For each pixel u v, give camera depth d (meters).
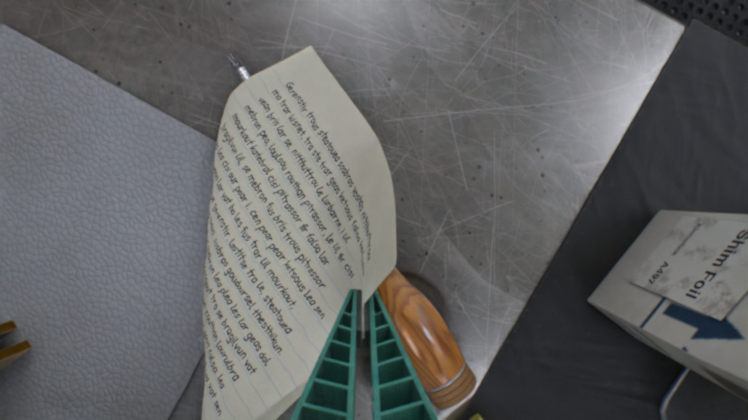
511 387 0.225
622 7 0.218
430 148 0.224
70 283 0.230
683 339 0.152
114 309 0.230
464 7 0.220
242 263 0.196
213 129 0.227
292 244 0.195
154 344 0.230
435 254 0.225
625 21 0.218
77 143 0.227
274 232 0.197
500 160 0.223
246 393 0.186
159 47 0.226
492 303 0.225
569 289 0.222
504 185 0.223
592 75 0.219
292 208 0.199
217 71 0.226
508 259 0.224
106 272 0.229
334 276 0.187
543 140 0.221
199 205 0.226
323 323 0.186
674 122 0.218
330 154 0.200
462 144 0.223
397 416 0.097
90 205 0.228
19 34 0.226
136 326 0.230
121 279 0.229
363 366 0.228
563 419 0.225
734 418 0.184
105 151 0.227
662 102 0.217
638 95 0.219
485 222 0.224
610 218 0.220
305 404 0.098
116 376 0.231
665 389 0.223
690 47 0.216
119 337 0.230
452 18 0.221
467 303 0.226
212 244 0.205
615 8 0.218
